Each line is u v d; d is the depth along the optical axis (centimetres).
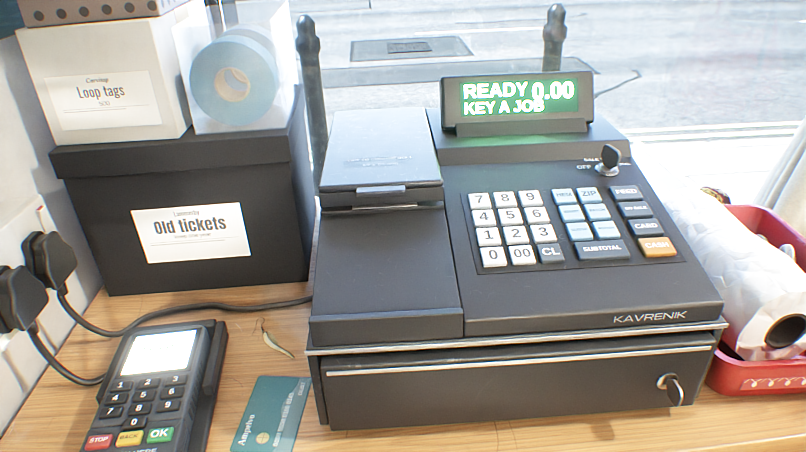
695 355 40.2
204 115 60.2
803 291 43.1
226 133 54.6
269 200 57.4
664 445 41.8
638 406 43.0
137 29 48.2
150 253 59.4
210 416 44.9
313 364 40.1
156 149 52.9
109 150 52.5
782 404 44.5
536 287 40.8
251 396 48.0
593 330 39.7
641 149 121.3
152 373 46.0
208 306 59.2
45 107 51.5
